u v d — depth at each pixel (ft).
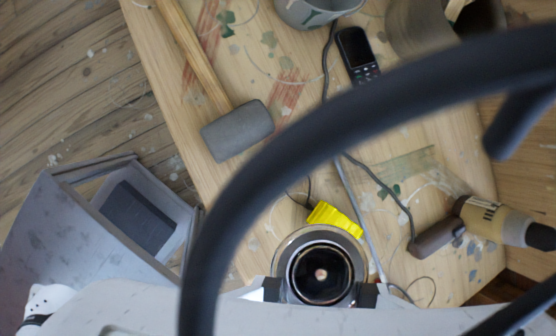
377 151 1.870
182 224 4.128
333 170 1.828
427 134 1.929
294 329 0.352
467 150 2.011
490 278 2.216
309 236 0.611
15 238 1.661
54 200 1.704
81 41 4.005
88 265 1.788
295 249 0.607
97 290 0.389
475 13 1.568
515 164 1.819
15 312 1.691
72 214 1.738
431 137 1.937
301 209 1.817
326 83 1.744
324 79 1.762
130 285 0.421
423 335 0.328
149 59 1.569
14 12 3.637
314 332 0.347
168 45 1.580
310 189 1.790
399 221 1.951
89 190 4.290
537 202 1.708
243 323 0.360
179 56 1.599
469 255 2.123
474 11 1.566
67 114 4.098
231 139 1.510
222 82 1.660
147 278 1.872
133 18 1.521
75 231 1.751
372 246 1.830
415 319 0.365
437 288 2.091
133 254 1.840
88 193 4.291
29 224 1.678
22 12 3.680
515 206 1.947
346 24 1.751
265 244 1.799
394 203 1.930
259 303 0.414
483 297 2.772
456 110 1.960
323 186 1.827
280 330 0.350
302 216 1.823
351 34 1.727
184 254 2.803
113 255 1.815
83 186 4.265
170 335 0.319
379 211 1.915
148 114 4.351
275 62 1.700
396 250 1.973
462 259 2.111
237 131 1.509
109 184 3.884
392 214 1.936
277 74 1.710
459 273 2.122
